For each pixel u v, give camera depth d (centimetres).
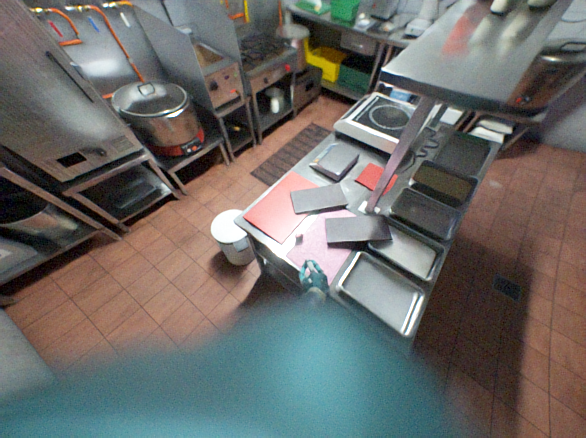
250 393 6.1
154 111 162.0
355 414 6.0
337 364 7.2
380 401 6.6
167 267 171.9
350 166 126.1
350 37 247.7
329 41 324.3
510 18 79.3
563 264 186.2
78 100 127.9
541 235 200.0
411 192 114.2
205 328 149.4
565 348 155.1
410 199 115.1
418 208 111.9
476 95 56.3
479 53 67.7
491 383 141.8
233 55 189.8
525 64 63.3
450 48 70.1
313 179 121.4
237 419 5.3
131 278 167.1
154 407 5.5
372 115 135.5
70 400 5.6
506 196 223.3
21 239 161.0
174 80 199.5
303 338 8.0
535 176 238.5
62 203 144.2
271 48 231.3
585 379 147.7
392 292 87.7
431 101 63.5
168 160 189.7
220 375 6.8
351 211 109.7
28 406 5.5
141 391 6.1
